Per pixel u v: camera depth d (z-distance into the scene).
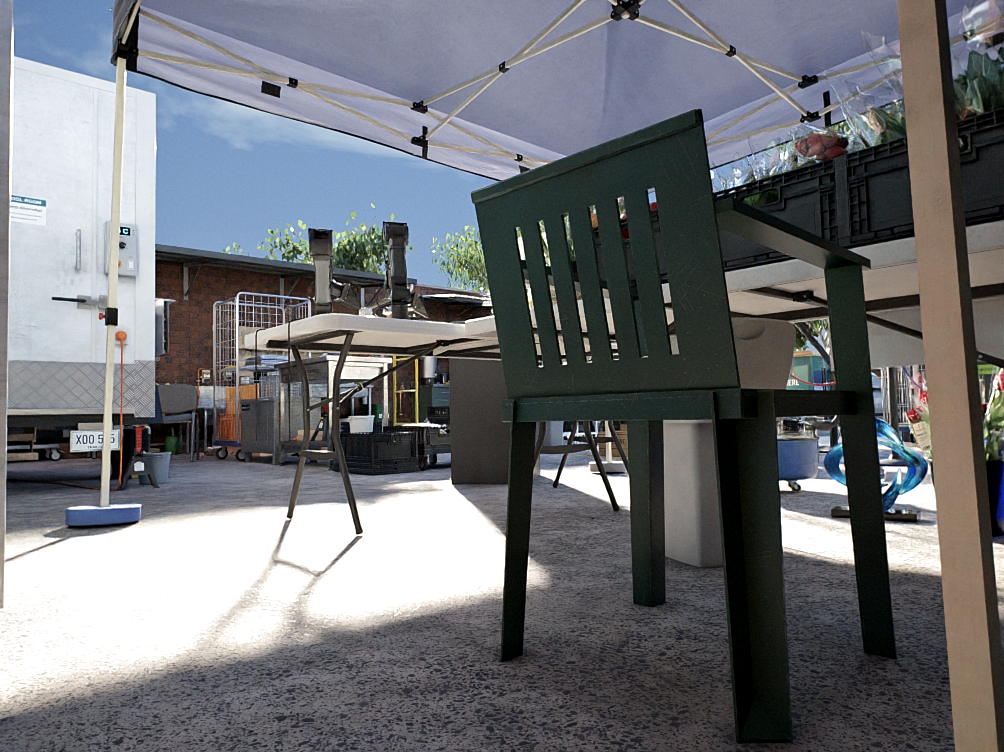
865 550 1.122
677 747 0.822
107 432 2.790
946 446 0.486
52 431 5.626
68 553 2.154
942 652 1.121
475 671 1.082
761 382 1.774
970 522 0.472
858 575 1.131
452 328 2.553
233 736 0.876
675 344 2.728
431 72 3.731
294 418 6.350
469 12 3.479
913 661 1.084
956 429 0.482
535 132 4.387
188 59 3.123
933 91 0.503
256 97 3.364
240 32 3.274
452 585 1.638
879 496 1.106
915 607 1.376
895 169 1.447
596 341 1.015
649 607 1.417
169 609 1.481
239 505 3.294
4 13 1.547
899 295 2.061
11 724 0.926
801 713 0.907
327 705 0.965
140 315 4.331
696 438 1.770
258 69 3.345
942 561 0.484
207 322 9.391
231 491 3.966
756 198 1.716
